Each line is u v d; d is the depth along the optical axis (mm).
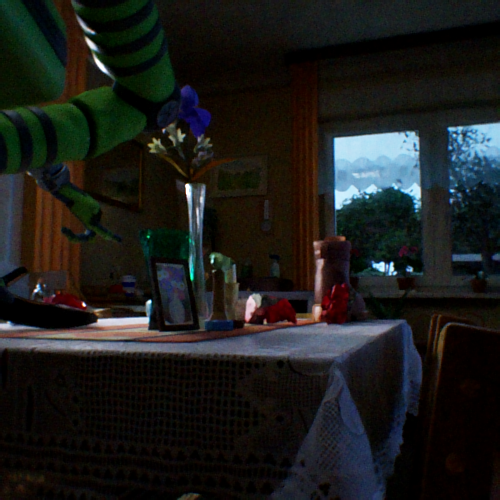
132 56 708
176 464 511
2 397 583
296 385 482
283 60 4486
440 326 924
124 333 836
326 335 829
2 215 2824
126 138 802
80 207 1095
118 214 3867
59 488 556
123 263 3909
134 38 689
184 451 511
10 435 602
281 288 4084
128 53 703
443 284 4124
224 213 4626
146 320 1507
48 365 570
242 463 496
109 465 539
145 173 4251
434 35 4000
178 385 522
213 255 946
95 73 3654
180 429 515
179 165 4807
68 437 556
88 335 774
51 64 472
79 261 3096
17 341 677
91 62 3615
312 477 460
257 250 4500
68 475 553
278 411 486
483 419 498
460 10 3712
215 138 4723
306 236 4222
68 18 3081
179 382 522
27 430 595
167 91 793
